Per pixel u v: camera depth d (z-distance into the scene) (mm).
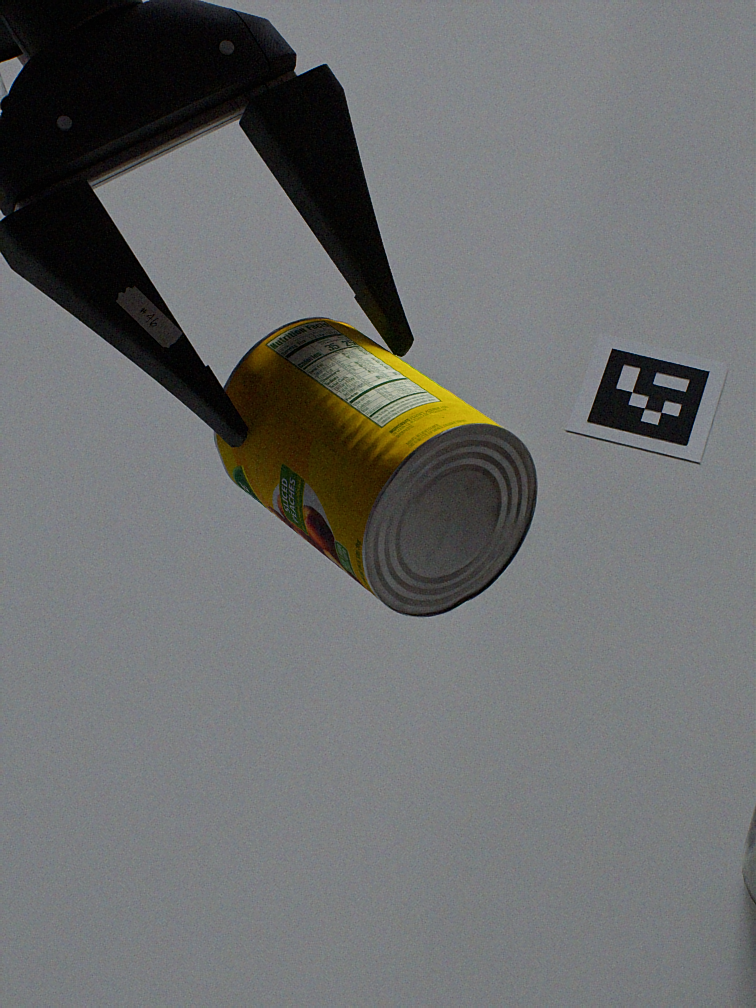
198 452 1129
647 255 1214
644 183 1248
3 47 918
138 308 822
